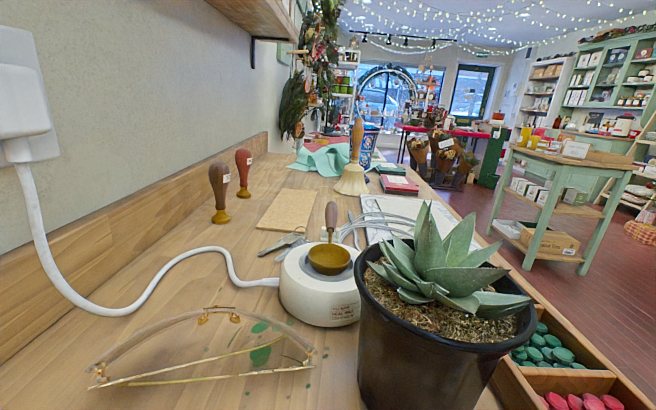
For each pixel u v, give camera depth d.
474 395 0.155
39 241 0.184
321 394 0.197
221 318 0.256
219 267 0.328
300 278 0.257
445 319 0.154
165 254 0.343
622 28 3.978
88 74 0.268
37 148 0.193
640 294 1.826
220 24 0.549
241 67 0.690
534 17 4.278
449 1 3.934
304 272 0.265
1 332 0.194
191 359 0.215
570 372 0.196
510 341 0.131
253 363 0.215
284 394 0.195
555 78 4.931
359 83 6.710
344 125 3.210
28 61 0.183
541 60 5.527
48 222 0.242
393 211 0.493
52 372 0.196
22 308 0.207
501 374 0.203
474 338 0.142
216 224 0.430
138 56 0.333
